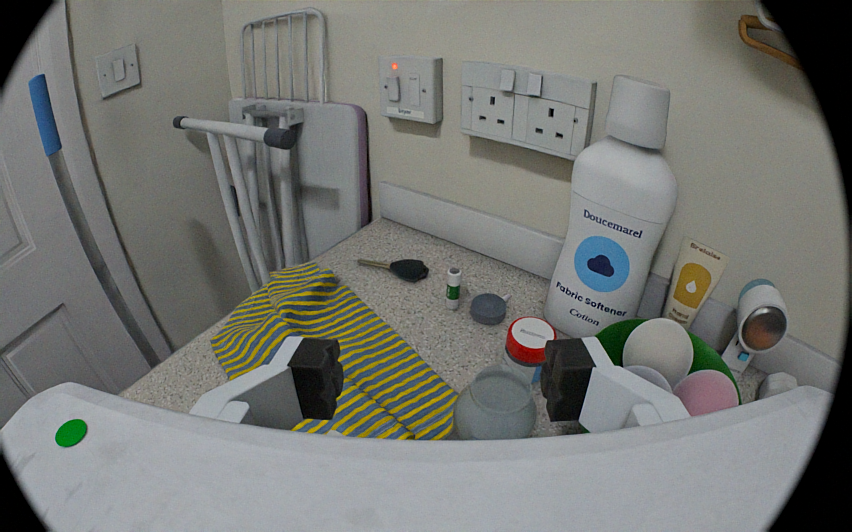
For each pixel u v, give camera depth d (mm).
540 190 449
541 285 482
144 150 634
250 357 386
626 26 286
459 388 362
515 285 483
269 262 876
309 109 580
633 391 76
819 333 259
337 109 544
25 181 467
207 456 53
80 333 666
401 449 58
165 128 654
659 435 53
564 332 410
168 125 657
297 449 57
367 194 622
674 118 304
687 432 52
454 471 52
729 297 341
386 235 584
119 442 53
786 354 293
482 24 380
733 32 214
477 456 55
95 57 461
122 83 528
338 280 500
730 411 54
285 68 609
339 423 321
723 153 284
